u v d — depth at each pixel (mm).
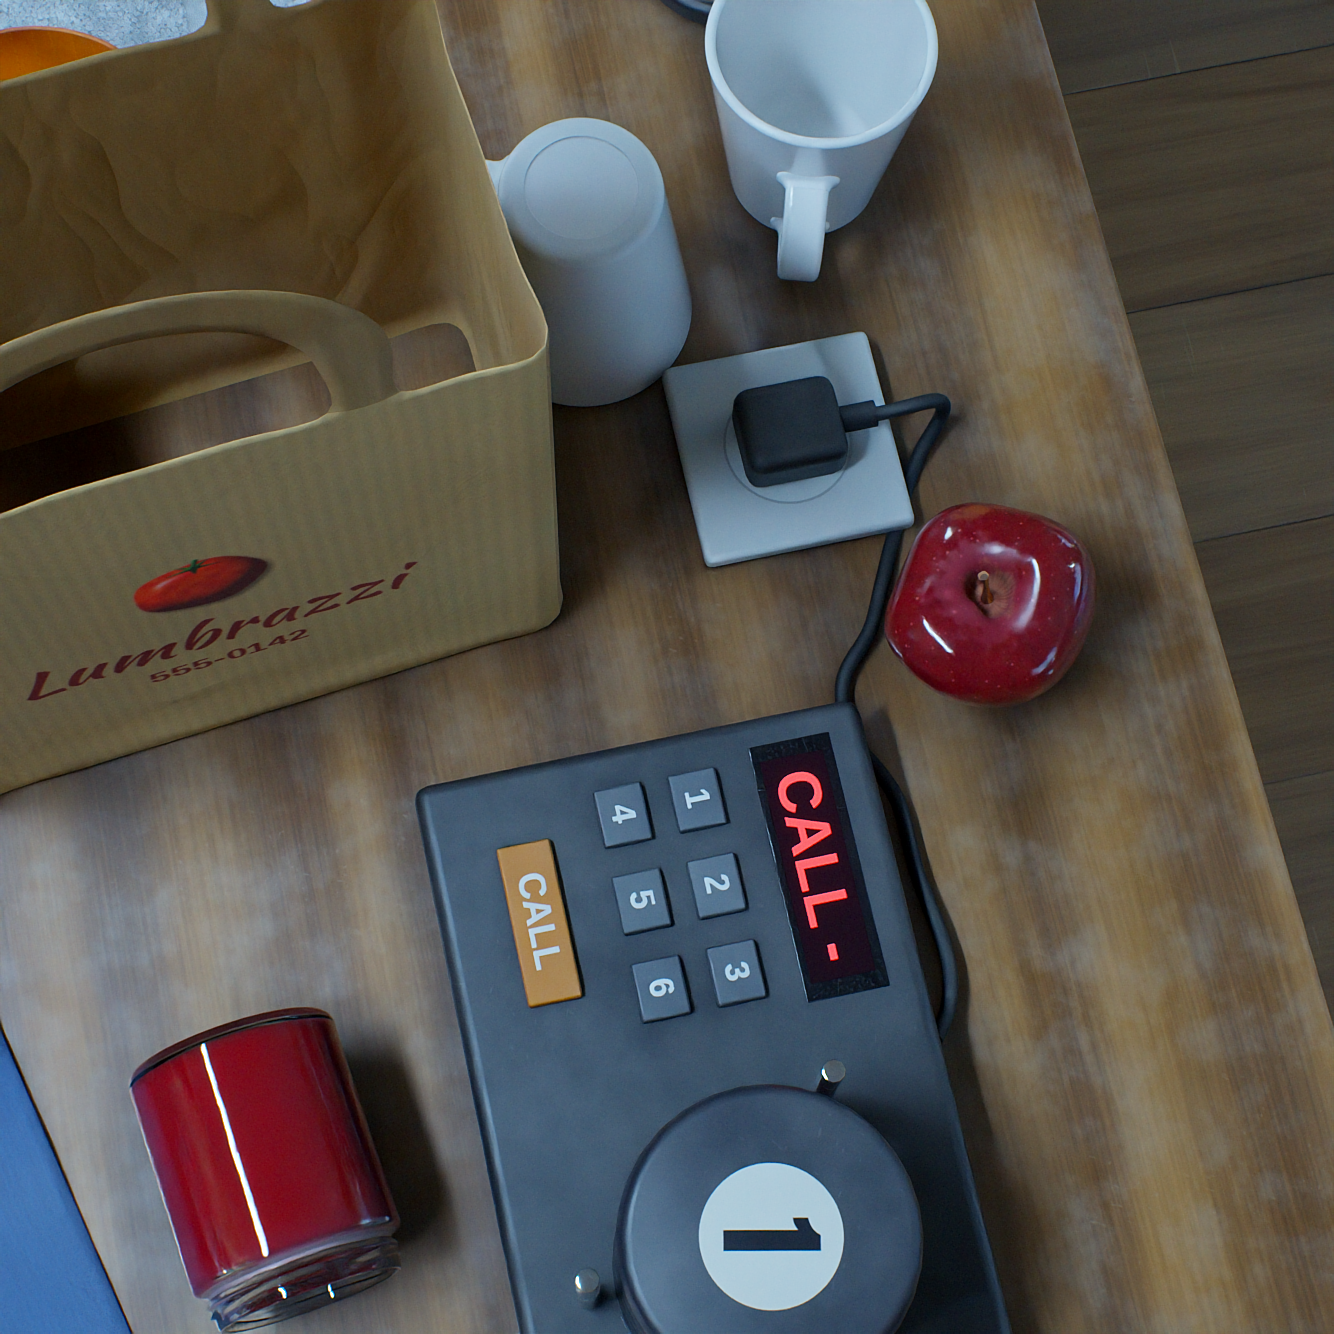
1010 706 1070
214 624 952
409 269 1061
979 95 1148
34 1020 1023
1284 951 1044
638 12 1155
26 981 1028
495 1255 1003
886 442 1088
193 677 996
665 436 1099
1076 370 1112
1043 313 1119
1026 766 1063
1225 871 1053
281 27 870
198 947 1033
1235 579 2067
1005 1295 1003
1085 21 2204
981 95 1148
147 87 877
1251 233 2152
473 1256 1002
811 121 1133
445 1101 1019
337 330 767
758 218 1121
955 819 1056
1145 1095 1026
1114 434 1105
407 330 1109
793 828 1021
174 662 975
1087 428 1105
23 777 1036
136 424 1095
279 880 1042
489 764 1057
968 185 1136
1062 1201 1014
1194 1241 1011
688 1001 999
